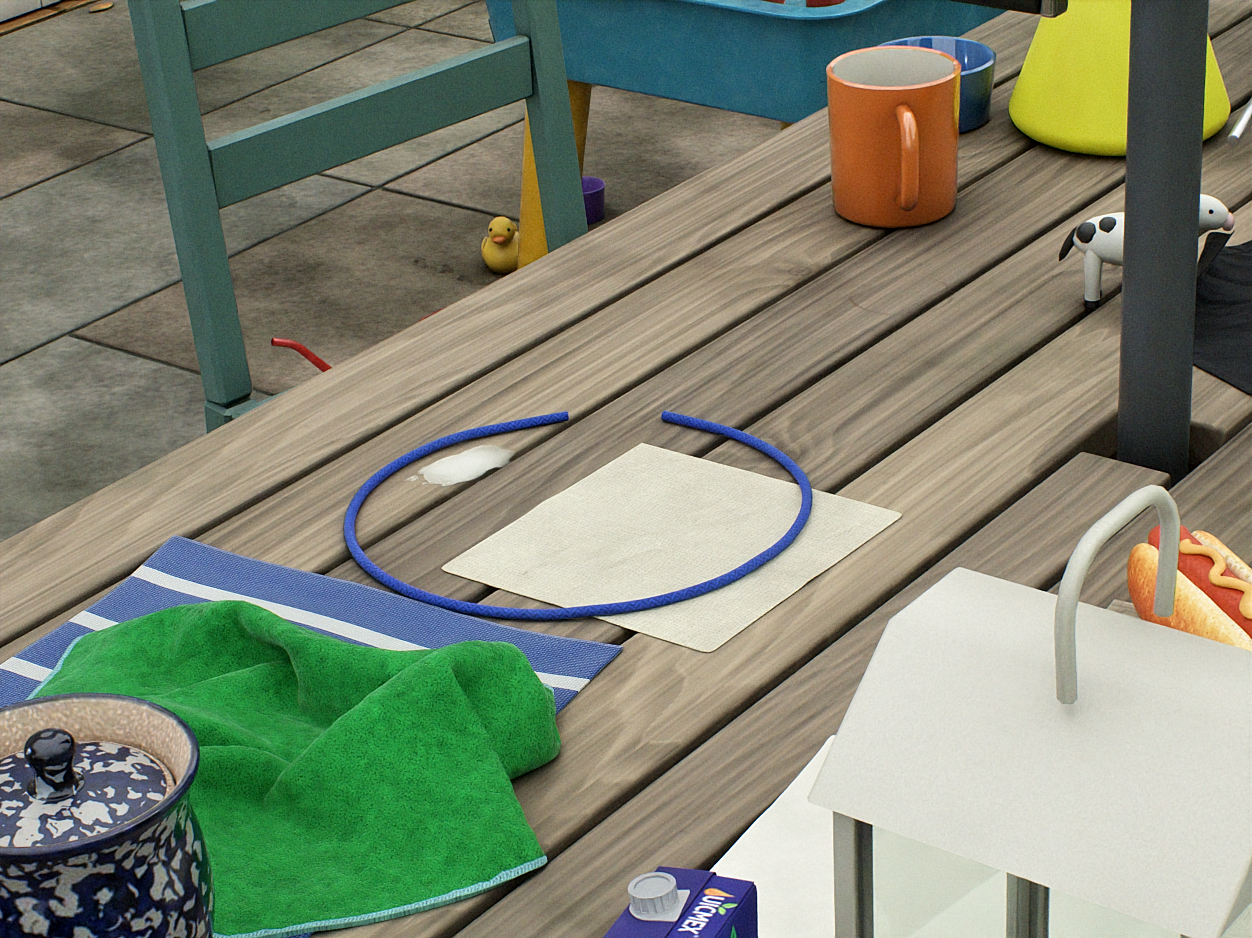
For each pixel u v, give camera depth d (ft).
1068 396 5.167
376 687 4.140
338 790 3.970
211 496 4.969
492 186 13.213
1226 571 4.222
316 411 5.266
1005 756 2.745
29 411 11.202
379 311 11.946
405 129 7.836
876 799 2.784
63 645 4.509
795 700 4.259
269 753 4.060
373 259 12.475
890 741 2.806
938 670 2.819
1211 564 4.237
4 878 3.363
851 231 5.941
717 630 4.454
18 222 13.093
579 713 4.255
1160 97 4.653
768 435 5.081
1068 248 5.513
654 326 5.544
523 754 4.057
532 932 3.760
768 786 4.050
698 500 4.856
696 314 5.587
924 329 5.469
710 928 2.847
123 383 11.402
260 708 4.220
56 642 4.517
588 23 10.602
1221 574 4.212
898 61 6.030
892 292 5.639
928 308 5.603
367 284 12.220
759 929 3.739
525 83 8.115
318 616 4.556
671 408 5.203
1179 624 4.177
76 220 13.080
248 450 5.129
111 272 12.483
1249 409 5.089
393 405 5.273
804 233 5.944
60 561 4.776
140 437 10.937
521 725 4.060
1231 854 2.603
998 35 7.069
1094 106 6.206
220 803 4.013
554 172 8.227
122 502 4.965
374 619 4.539
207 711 4.175
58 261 12.632
